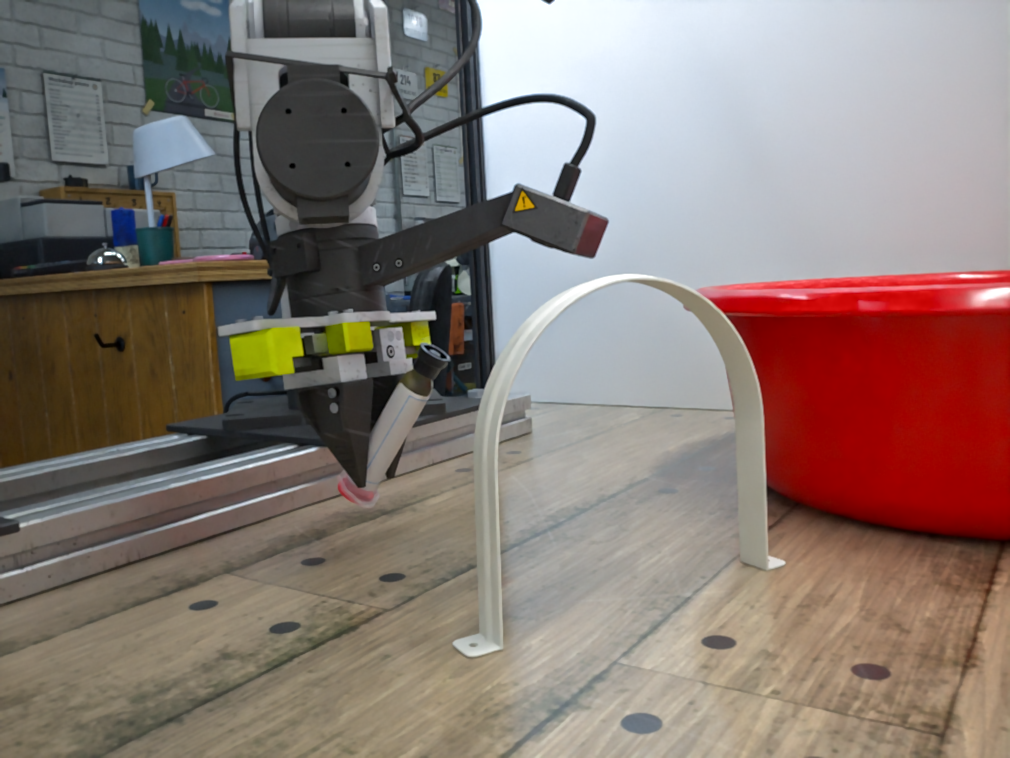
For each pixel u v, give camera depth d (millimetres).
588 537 512
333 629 394
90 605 440
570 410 996
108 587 466
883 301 429
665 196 946
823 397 489
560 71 998
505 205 441
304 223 422
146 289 1675
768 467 551
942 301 412
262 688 338
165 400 1684
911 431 455
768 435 542
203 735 304
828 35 831
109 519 492
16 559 456
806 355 491
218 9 3469
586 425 892
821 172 851
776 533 500
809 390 496
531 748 285
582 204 1004
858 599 395
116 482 646
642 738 288
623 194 973
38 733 310
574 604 409
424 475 700
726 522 527
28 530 454
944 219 795
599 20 963
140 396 1730
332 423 467
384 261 470
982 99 765
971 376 430
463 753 284
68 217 2196
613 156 974
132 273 1656
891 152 813
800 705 303
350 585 451
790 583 420
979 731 279
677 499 586
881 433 466
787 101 861
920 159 800
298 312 477
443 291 2673
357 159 407
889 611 380
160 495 519
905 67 797
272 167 399
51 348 1902
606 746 284
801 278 875
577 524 540
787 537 491
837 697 307
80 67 3005
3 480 571
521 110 1034
